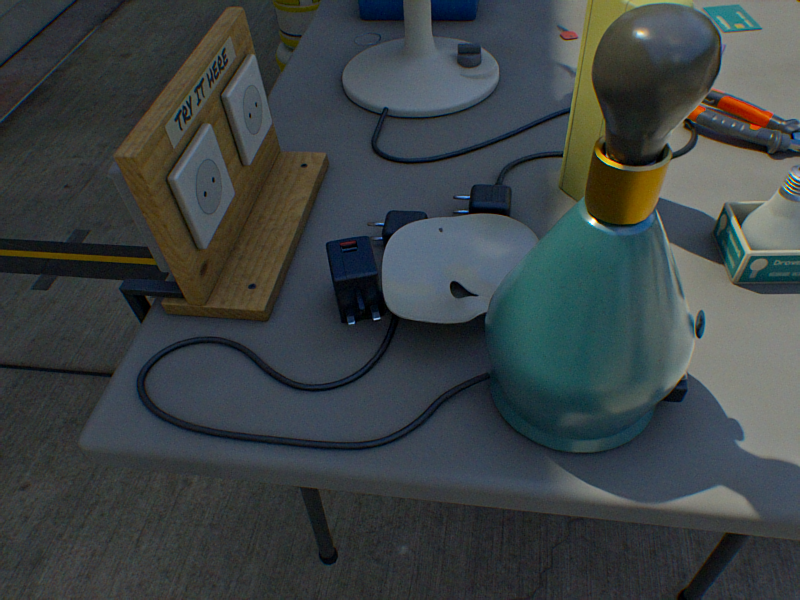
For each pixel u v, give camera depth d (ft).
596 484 1.573
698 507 1.531
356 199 2.375
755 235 1.929
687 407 1.703
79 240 5.992
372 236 2.188
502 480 1.597
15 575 3.908
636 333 1.302
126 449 1.730
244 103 2.062
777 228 1.882
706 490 1.547
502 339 1.458
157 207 1.661
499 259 2.079
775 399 1.704
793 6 3.212
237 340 1.949
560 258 1.292
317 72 3.037
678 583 3.658
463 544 3.878
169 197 1.708
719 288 1.979
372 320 1.972
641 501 1.549
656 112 0.986
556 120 2.650
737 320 1.891
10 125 7.463
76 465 4.395
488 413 1.726
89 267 5.706
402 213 2.124
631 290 1.257
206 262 1.952
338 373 1.844
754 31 3.062
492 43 3.131
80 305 5.425
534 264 1.371
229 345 1.922
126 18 9.284
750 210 2.047
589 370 1.343
